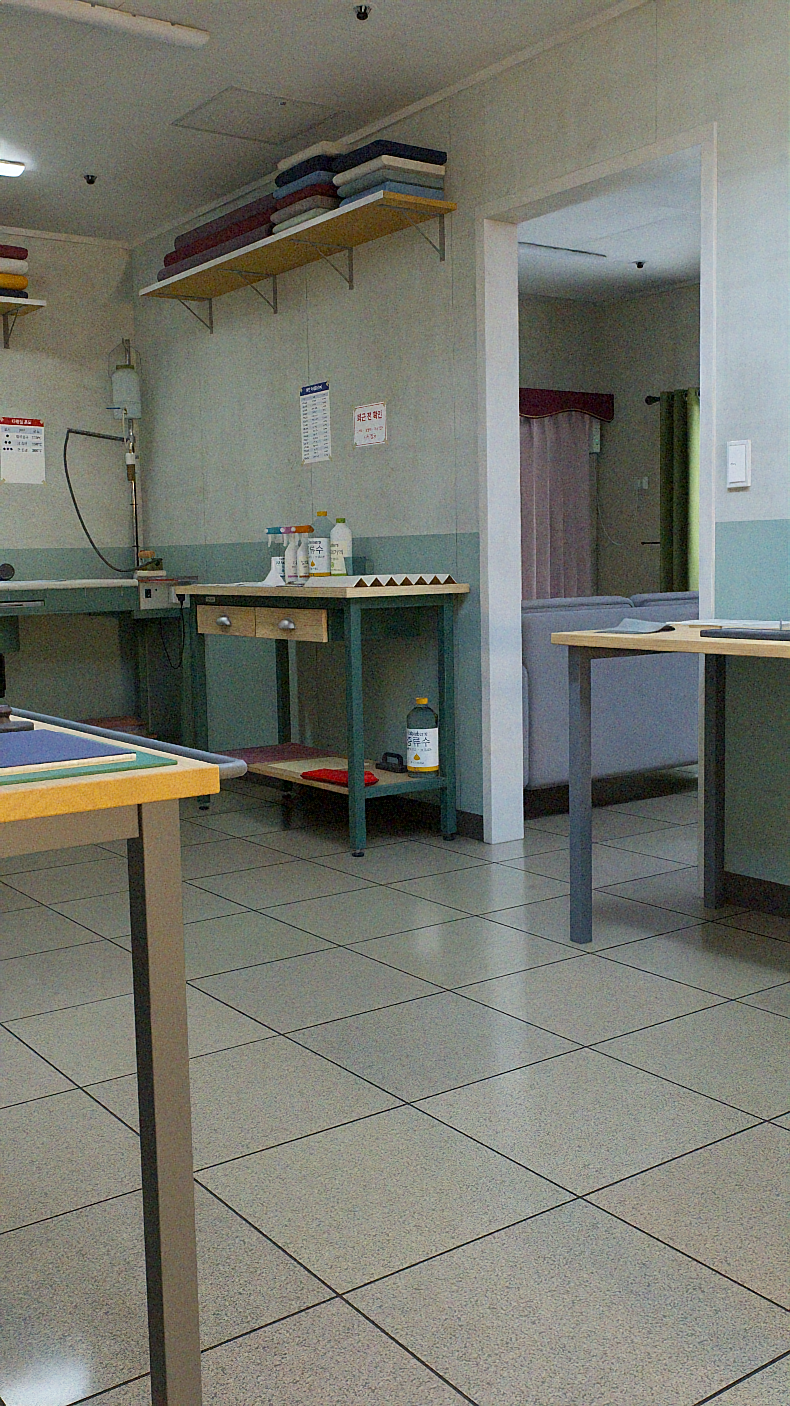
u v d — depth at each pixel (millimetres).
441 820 4543
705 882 3606
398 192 4276
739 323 3458
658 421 7781
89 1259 1860
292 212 4633
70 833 1234
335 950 3295
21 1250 1888
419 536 4661
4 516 6082
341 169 4401
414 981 3041
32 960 3267
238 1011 2869
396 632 4533
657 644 2969
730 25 3404
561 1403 1522
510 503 4383
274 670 5559
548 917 3551
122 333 6346
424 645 4690
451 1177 2081
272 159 5054
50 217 5829
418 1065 2540
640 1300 1728
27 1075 2534
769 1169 2084
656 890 3807
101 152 4921
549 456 7816
